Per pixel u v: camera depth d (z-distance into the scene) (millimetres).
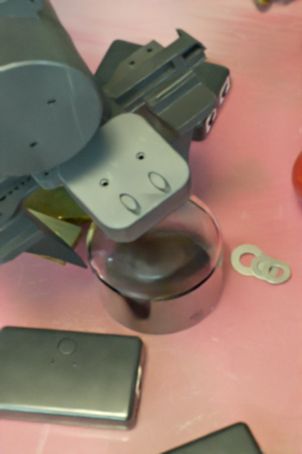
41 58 416
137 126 485
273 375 623
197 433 609
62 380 604
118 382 602
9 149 442
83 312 649
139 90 570
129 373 604
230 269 658
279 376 623
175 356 632
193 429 610
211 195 684
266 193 683
